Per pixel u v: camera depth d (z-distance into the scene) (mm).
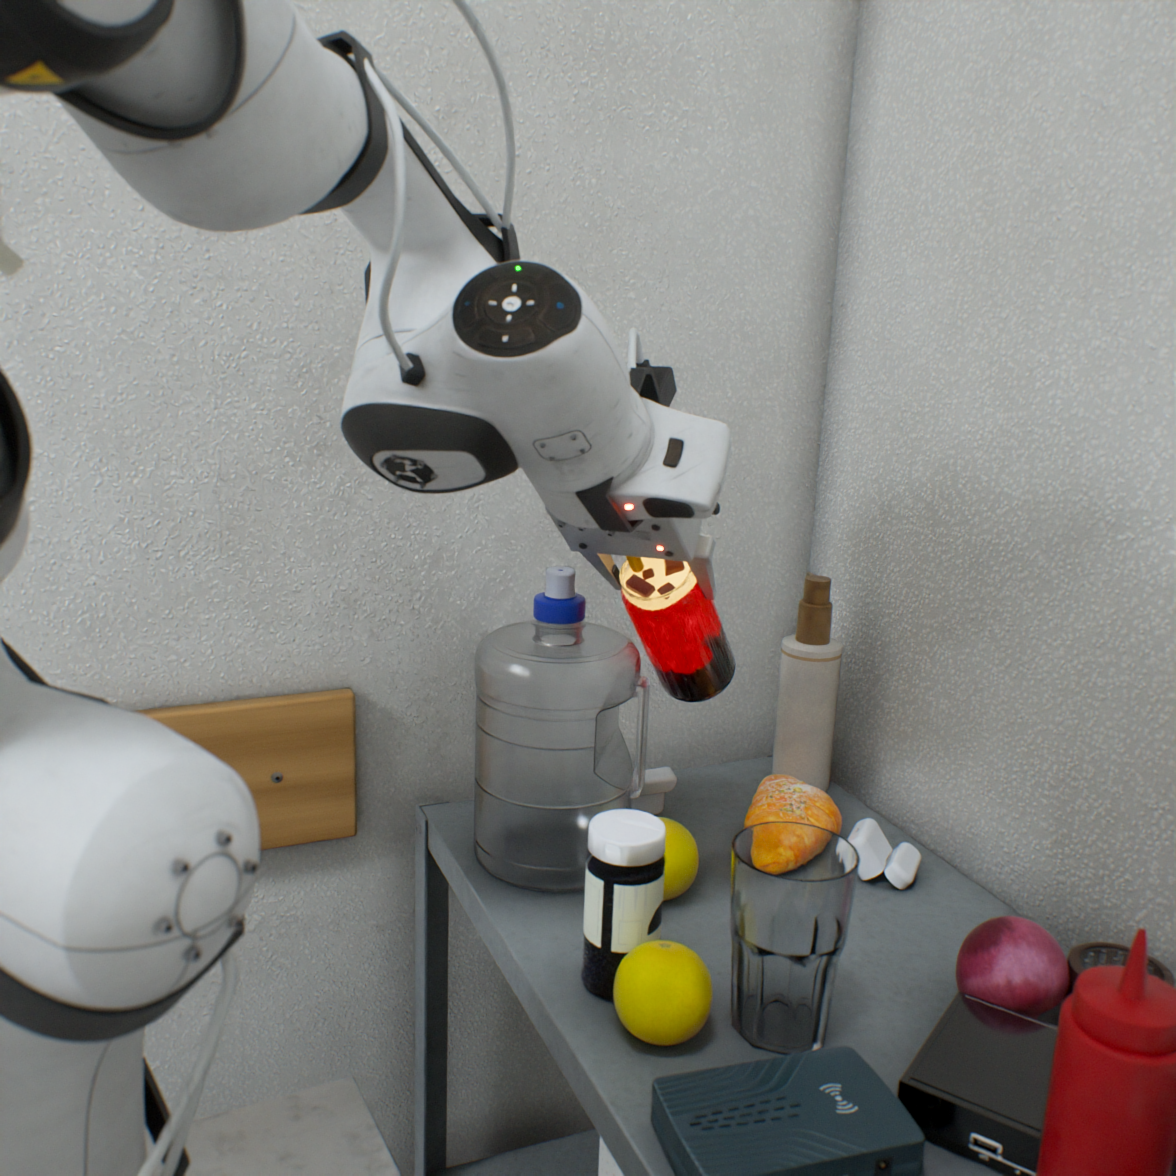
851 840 986
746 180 1095
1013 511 956
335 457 1019
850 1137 660
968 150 977
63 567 960
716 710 1230
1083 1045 538
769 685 1247
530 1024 1242
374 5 941
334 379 1002
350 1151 771
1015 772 974
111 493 959
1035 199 914
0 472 427
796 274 1138
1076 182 876
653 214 1070
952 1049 729
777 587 1220
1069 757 919
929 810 1078
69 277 910
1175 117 796
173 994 453
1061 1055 553
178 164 527
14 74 381
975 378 986
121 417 948
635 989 756
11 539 434
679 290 1098
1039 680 942
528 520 1099
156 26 407
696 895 957
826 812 1025
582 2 1000
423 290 739
